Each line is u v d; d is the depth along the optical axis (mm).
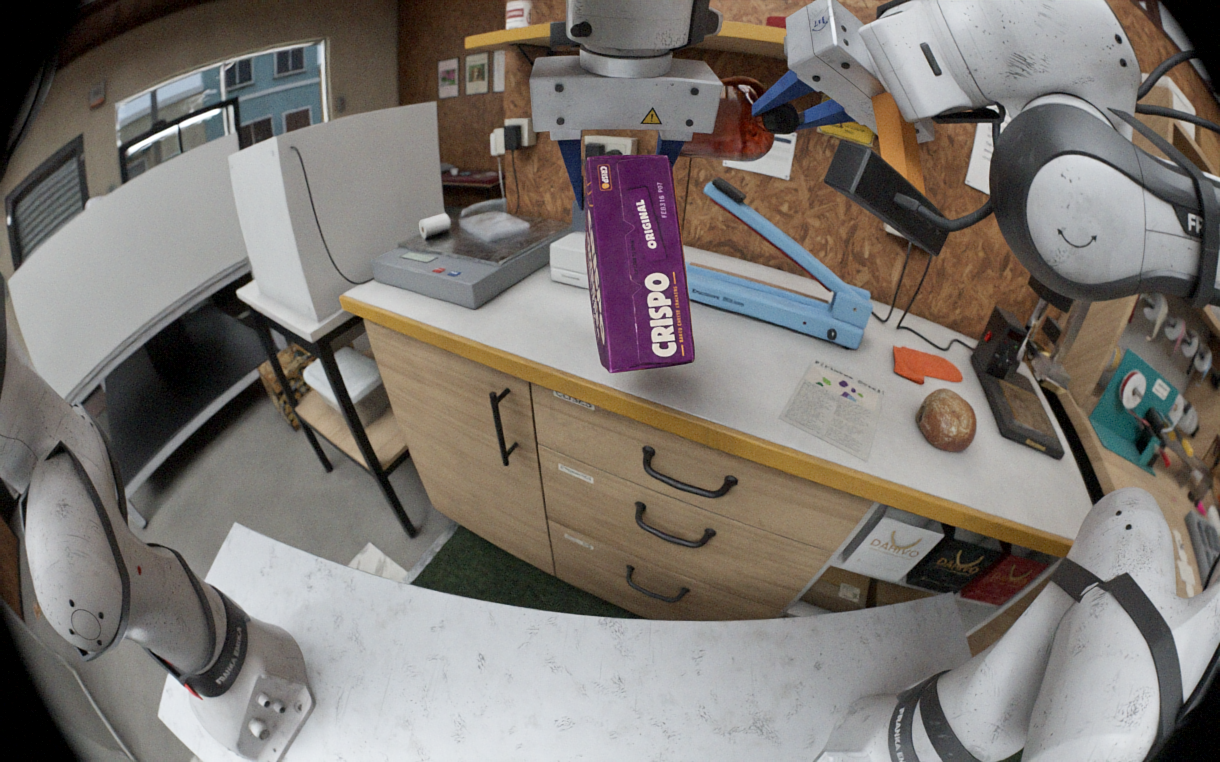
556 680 375
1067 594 132
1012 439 478
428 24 2994
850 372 592
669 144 311
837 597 728
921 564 545
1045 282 131
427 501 1325
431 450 958
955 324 757
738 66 679
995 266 640
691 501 635
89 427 128
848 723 303
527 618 432
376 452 1048
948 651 365
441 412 826
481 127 3554
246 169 571
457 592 1078
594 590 1007
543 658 395
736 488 578
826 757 284
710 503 619
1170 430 262
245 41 1661
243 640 239
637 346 289
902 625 411
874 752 229
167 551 190
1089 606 99
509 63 855
